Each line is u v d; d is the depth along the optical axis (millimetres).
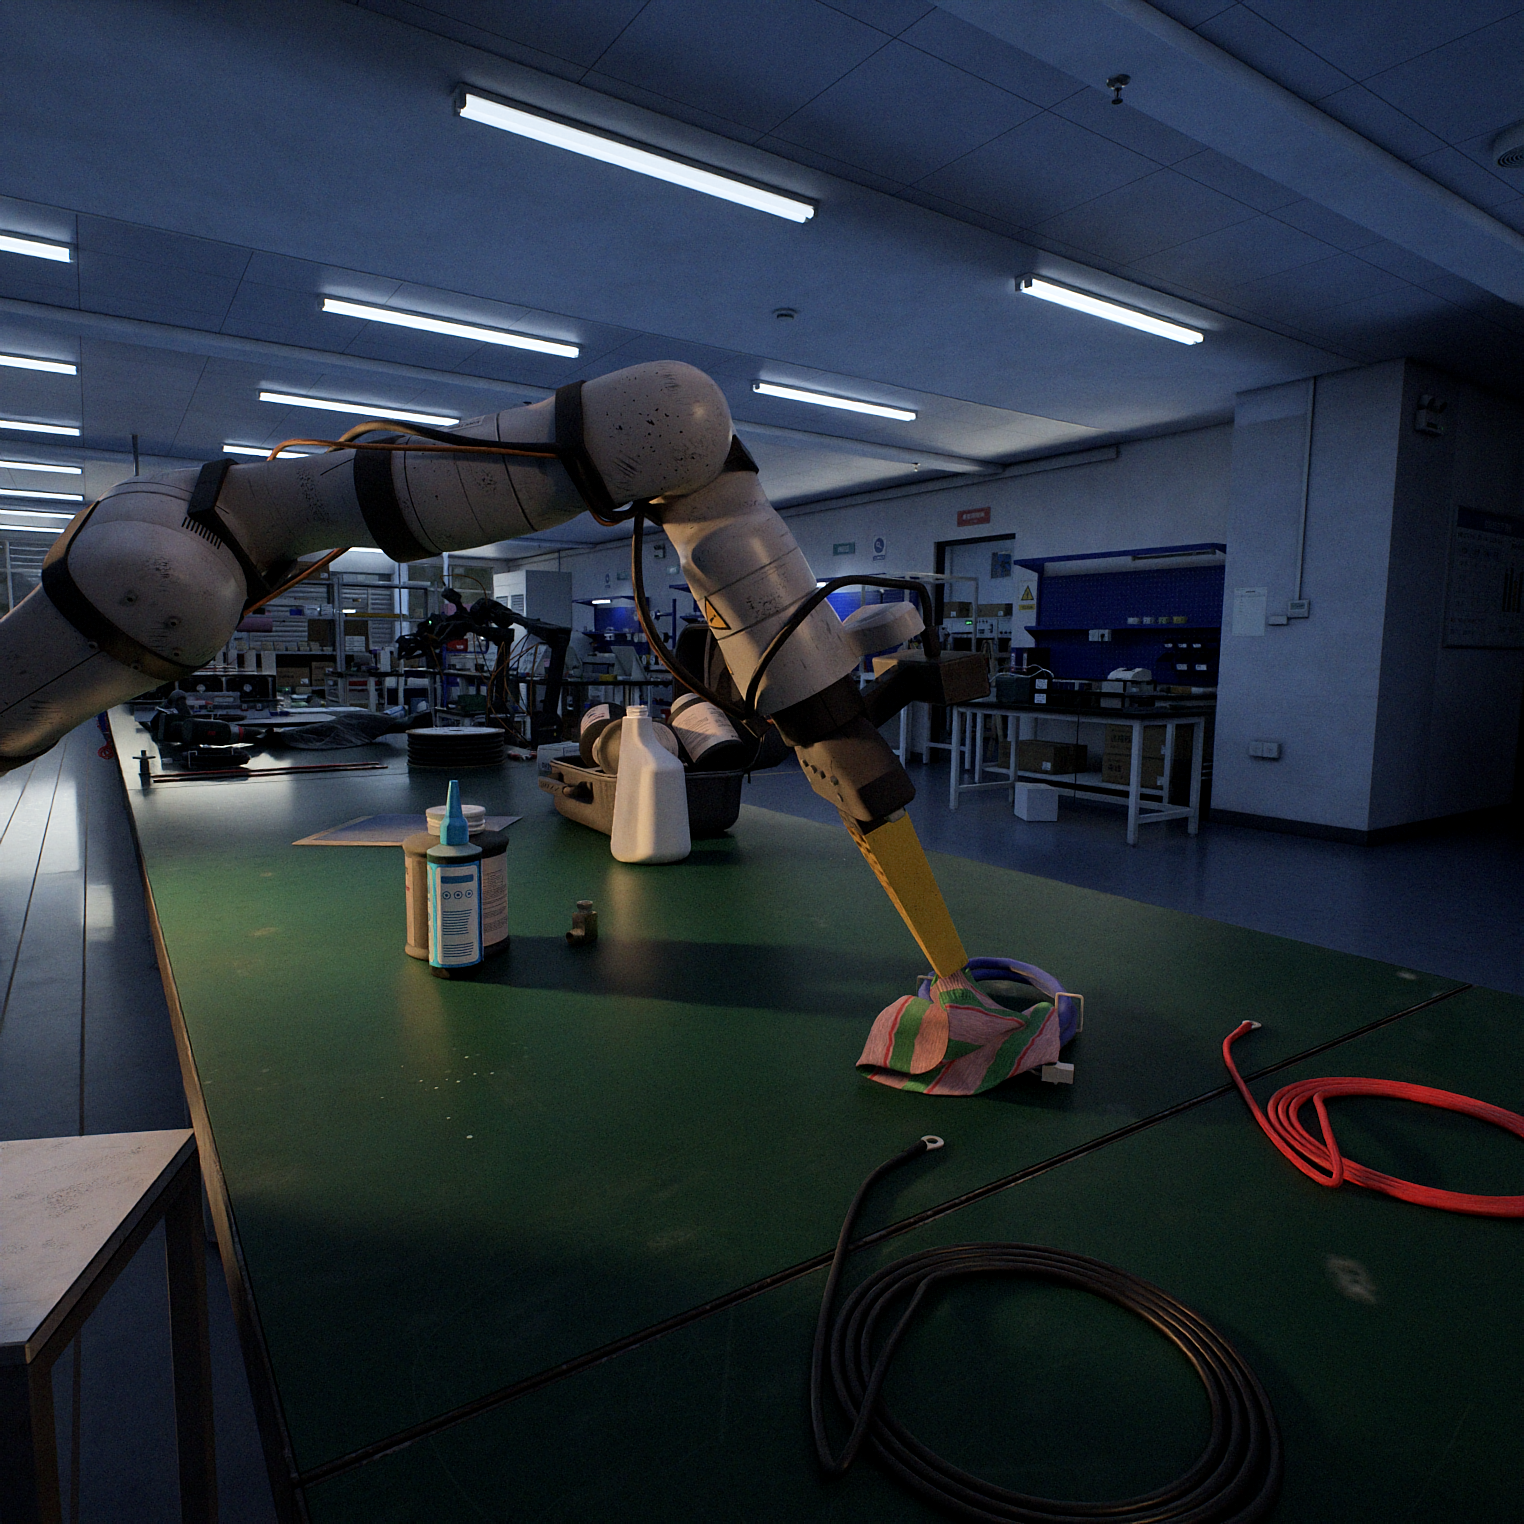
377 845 1323
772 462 8513
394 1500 312
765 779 8164
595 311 4746
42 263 4229
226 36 2630
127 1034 2697
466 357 5528
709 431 530
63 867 4676
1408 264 4056
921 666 584
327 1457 328
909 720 9579
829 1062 647
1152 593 7361
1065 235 3816
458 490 547
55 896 4143
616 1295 412
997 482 8610
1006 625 11632
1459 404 5714
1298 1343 388
